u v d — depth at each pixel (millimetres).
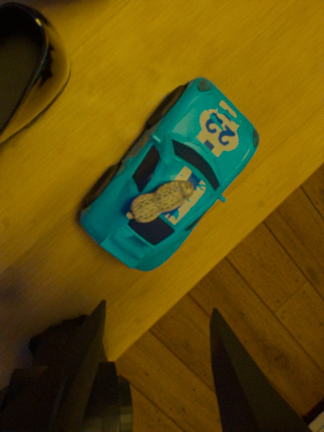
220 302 1211
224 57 299
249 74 307
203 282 1182
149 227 241
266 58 307
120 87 285
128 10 275
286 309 1279
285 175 334
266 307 1268
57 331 296
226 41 297
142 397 1218
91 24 271
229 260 1189
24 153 278
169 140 243
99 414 195
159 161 232
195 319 1203
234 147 263
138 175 240
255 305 1246
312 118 328
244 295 1227
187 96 251
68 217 296
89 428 192
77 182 292
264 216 337
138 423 1234
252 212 333
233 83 305
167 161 230
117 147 294
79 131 284
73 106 280
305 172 338
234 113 268
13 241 290
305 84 320
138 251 252
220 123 259
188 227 247
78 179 292
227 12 292
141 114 293
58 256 300
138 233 244
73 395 106
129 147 296
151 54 285
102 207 249
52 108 276
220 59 298
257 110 315
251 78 308
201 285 1182
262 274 1228
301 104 323
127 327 328
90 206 258
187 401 1262
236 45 299
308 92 322
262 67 308
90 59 276
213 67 298
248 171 324
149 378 1208
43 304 306
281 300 1267
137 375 1196
